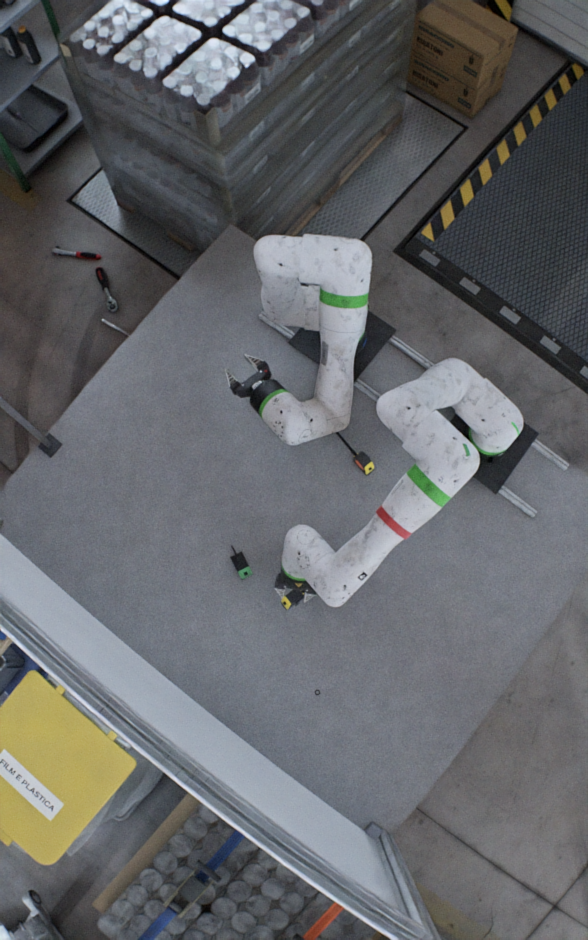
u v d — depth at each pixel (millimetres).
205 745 1824
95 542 2472
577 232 3505
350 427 2532
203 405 2559
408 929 1272
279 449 2522
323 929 2224
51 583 2380
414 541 2450
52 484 2515
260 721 2346
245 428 2539
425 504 1940
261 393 2156
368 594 2420
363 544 1993
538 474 2486
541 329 3400
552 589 2408
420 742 2320
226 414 2550
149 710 1730
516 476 2486
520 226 3514
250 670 2379
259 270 2013
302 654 2386
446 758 2308
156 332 2618
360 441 2521
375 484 2491
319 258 1925
